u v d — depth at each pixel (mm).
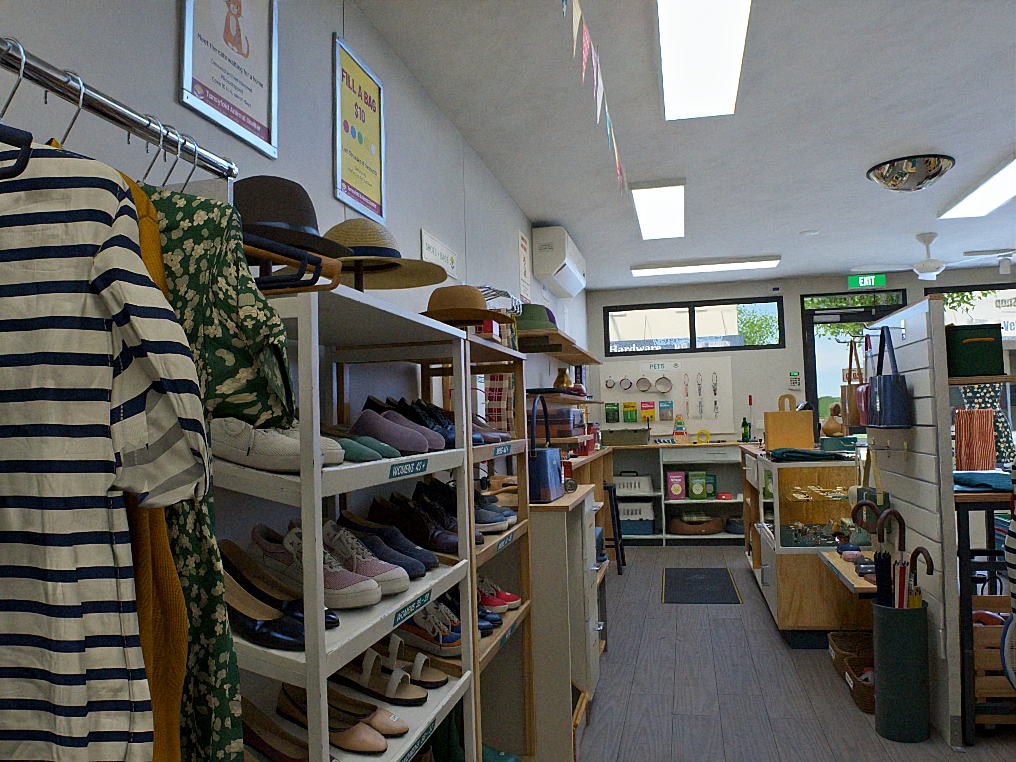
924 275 5708
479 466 2630
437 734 2196
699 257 5977
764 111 3084
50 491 523
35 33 1047
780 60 2627
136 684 533
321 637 1056
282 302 1086
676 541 6736
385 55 2409
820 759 2455
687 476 7073
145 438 540
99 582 538
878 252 5939
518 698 2504
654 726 2800
